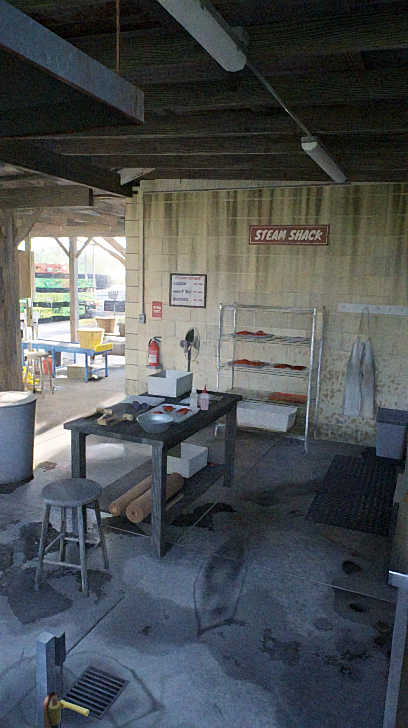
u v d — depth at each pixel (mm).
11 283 6337
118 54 1201
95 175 5589
